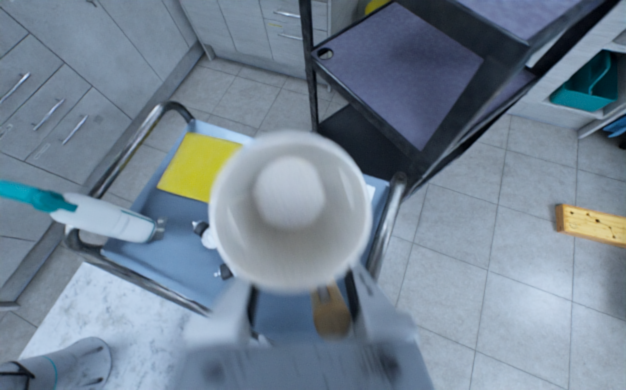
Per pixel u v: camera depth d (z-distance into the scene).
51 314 0.680
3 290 1.270
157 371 0.613
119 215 0.471
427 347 1.130
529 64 1.219
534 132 1.506
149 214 0.592
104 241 1.421
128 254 0.559
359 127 1.368
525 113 1.525
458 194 1.391
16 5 0.954
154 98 1.699
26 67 1.035
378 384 0.080
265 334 0.481
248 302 0.125
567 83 1.417
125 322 0.660
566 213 1.274
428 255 1.279
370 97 0.844
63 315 0.677
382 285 1.240
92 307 0.680
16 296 1.330
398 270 1.261
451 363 1.102
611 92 1.281
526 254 1.251
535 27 0.394
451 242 1.296
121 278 0.708
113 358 0.630
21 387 0.458
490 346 1.116
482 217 1.334
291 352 0.088
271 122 1.661
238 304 0.121
